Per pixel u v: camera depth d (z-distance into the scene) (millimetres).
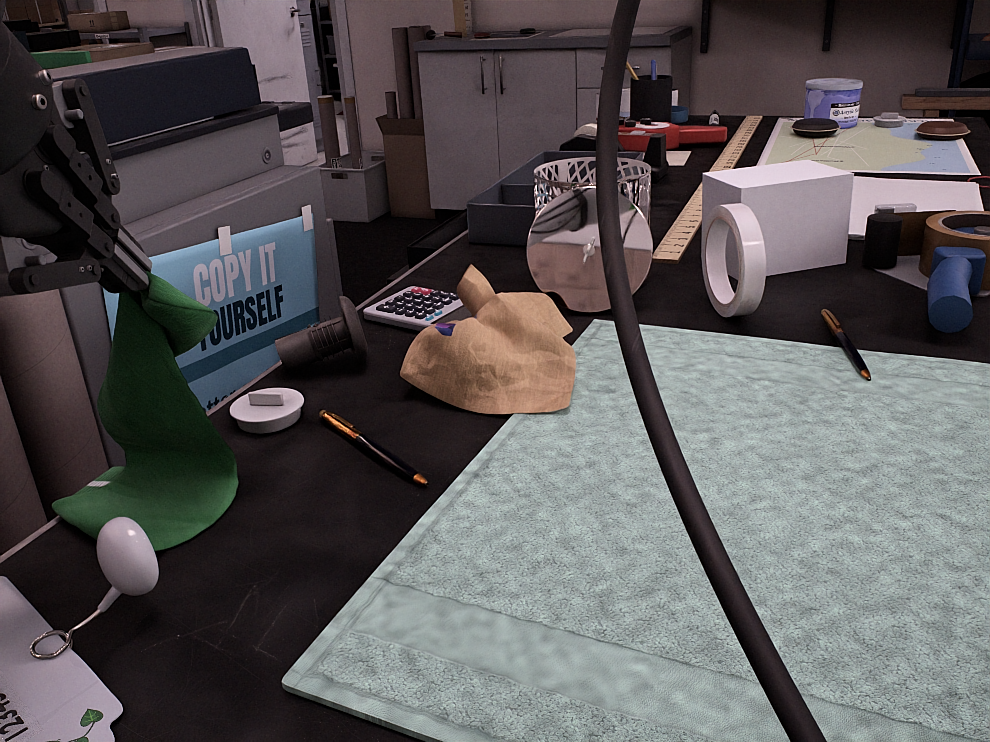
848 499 517
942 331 712
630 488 541
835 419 605
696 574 463
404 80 4363
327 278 1482
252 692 410
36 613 463
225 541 521
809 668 398
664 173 1295
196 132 1239
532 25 4297
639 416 624
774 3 3856
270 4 5515
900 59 3763
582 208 805
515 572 473
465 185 4280
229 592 478
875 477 537
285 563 498
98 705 404
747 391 650
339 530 525
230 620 457
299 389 706
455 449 605
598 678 400
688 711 380
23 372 823
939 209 1039
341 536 519
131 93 1158
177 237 1138
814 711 376
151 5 5079
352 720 391
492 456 585
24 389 830
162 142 1181
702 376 677
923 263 858
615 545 489
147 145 1156
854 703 379
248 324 1290
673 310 817
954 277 737
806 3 3809
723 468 555
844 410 616
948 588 442
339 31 4692
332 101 4471
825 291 840
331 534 522
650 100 1606
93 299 1021
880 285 846
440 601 454
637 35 3699
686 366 695
